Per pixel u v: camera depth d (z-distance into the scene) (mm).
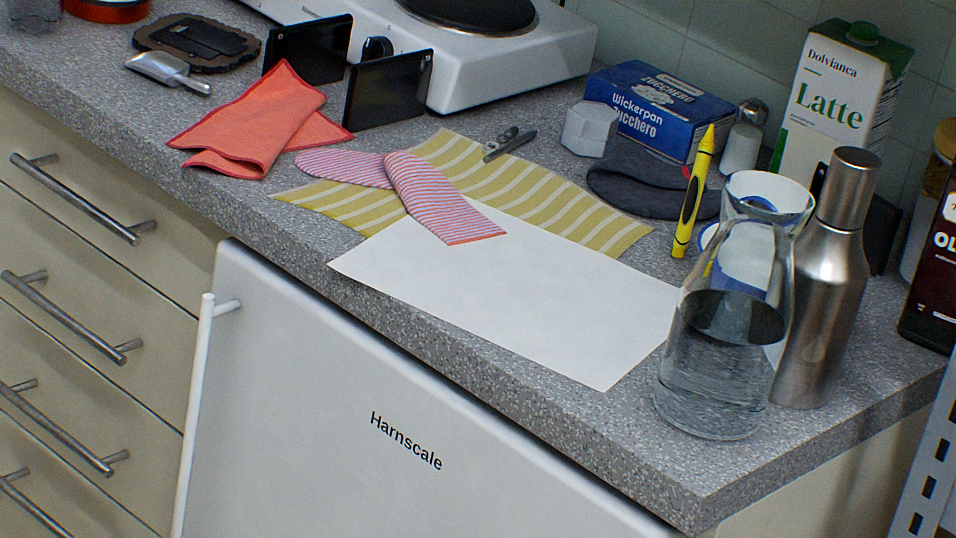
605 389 1682
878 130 1980
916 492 1677
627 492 1621
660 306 1823
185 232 1990
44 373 2226
